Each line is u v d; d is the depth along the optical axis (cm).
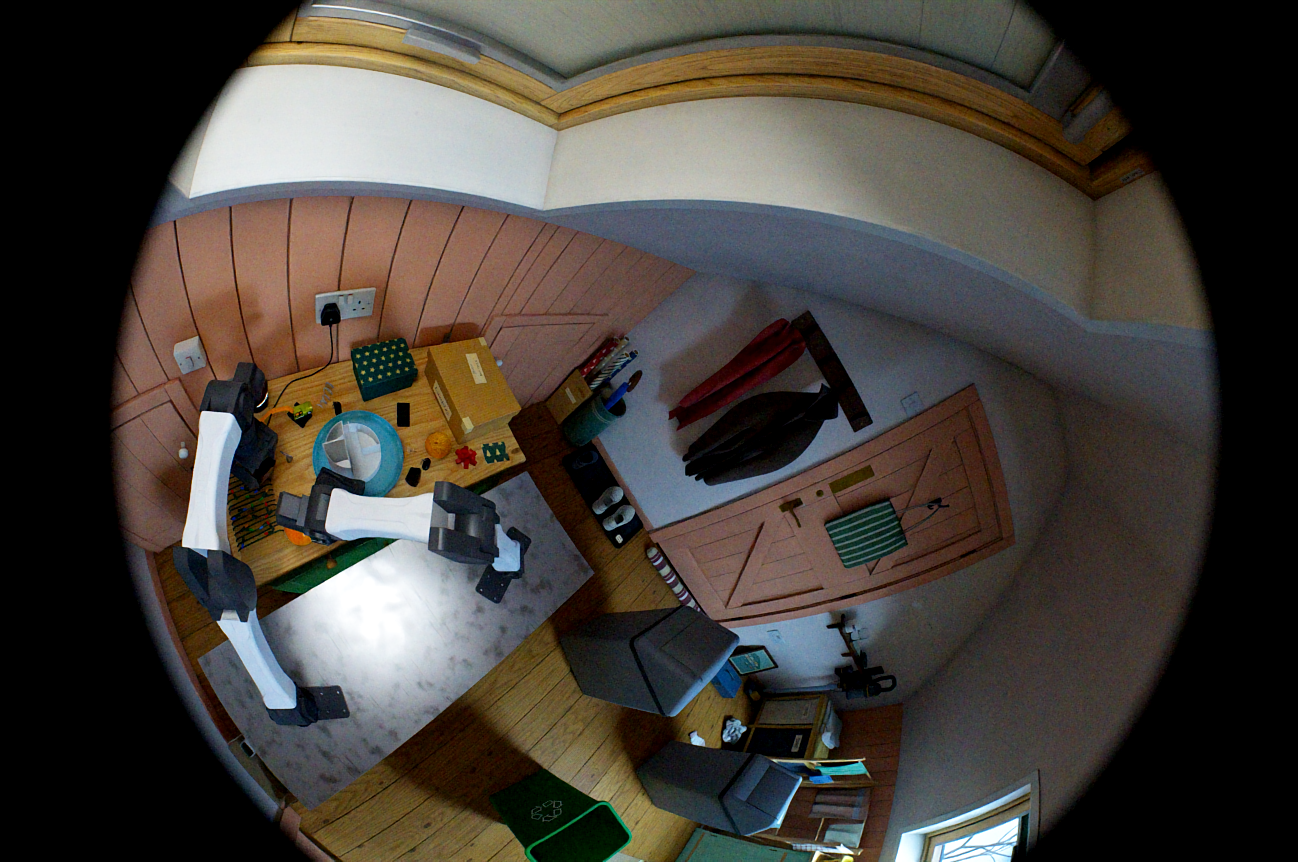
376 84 14.6
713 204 40.5
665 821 97.1
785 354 132.0
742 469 152.1
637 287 133.2
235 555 20.4
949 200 23.1
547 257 82.0
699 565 206.2
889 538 132.6
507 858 41.1
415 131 25.0
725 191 37.3
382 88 15.8
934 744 84.2
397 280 52.5
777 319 138.5
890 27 9.7
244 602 11.1
